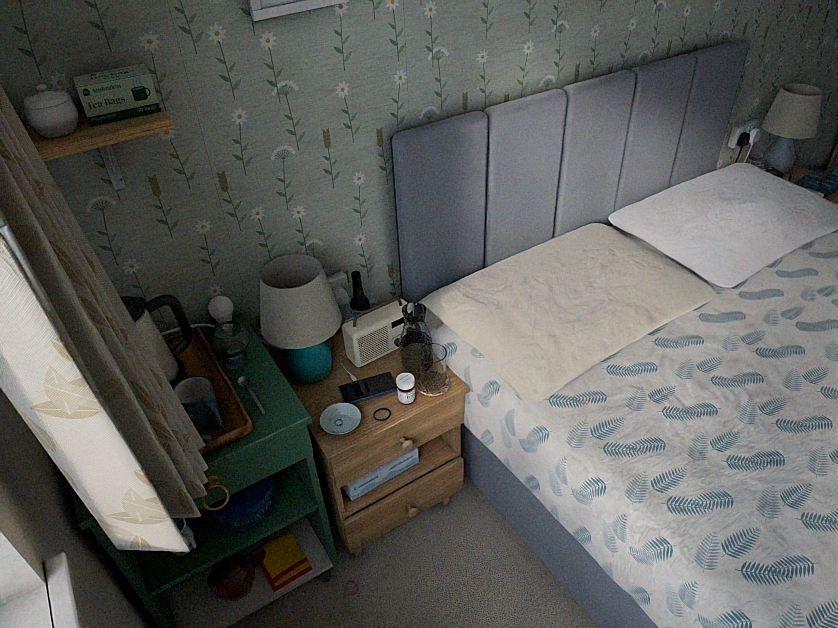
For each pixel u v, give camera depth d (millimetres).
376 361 1690
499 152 1704
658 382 1466
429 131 1546
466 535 1872
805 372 1469
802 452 1282
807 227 1870
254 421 1293
